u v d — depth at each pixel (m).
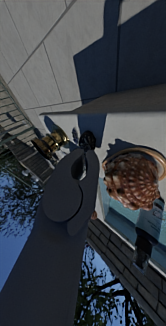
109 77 0.498
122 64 0.431
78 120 0.198
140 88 0.414
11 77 1.207
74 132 0.233
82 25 0.432
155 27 0.316
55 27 0.508
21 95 1.371
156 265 0.847
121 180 0.130
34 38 0.631
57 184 0.095
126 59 0.412
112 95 0.447
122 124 0.138
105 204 0.851
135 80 0.438
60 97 0.852
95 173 0.105
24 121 2.241
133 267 1.274
